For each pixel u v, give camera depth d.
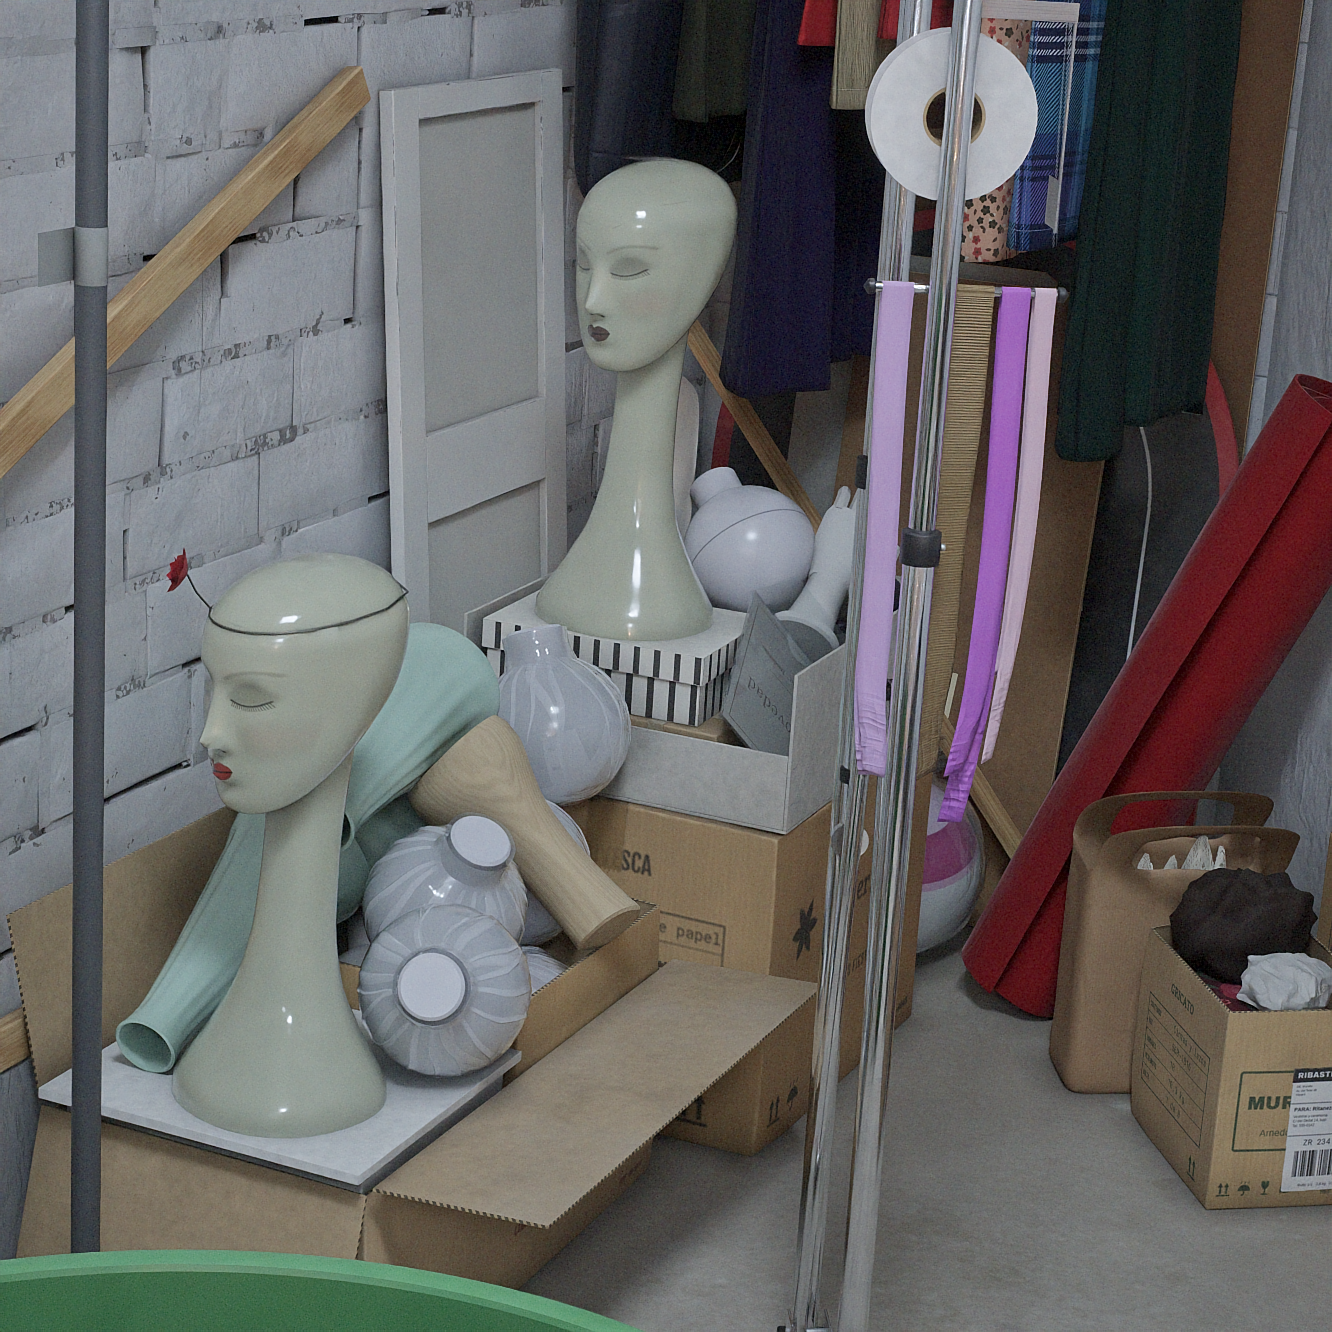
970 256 3.287
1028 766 3.862
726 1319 2.870
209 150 2.920
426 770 2.918
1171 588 3.445
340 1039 2.644
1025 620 3.854
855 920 3.358
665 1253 2.990
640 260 3.075
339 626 2.522
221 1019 2.657
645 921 3.051
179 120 2.862
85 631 2.363
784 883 3.134
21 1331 1.301
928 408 2.222
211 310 2.971
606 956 2.973
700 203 3.096
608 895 2.913
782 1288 2.935
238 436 3.057
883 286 2.224
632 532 3.190
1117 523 3.839
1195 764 3.470
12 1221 2.731
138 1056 2.723
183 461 2.972
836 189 3.626
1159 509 3.814
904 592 2.265
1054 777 3.855
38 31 2.639
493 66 3.413
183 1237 2.635
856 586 2.519
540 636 3.080
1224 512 3.396
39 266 2.254
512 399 3.522
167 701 3.017
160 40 2.810
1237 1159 3.143
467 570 3.466
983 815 3.803
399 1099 2.693
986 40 2.170
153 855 2.864
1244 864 3.474
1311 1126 3.148
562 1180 2.581
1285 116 3.687
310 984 2.631
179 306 2.917
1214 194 3.468
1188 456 3.790
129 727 2.962
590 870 2.923
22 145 2.648
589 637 3.171
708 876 3.145
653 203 3.069
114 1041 2.801
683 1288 2.923
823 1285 2.946
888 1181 3.175
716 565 3.396
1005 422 2.261
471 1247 2.780
